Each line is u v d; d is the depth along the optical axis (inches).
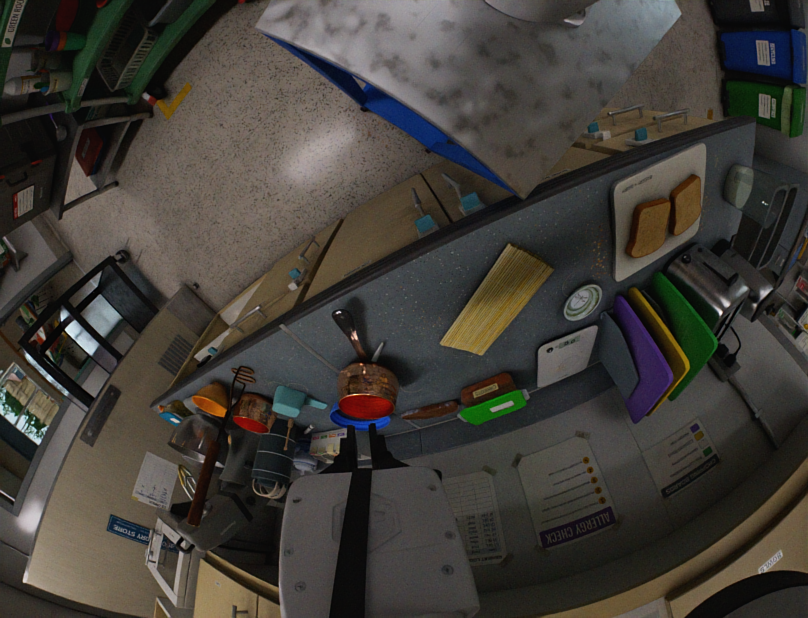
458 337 18.51
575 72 6.75
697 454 11.74
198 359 43.31
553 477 19.44
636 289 15.92
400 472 5.28
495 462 23.85
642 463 15.18
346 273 19.99
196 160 33.53
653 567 5.76
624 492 14.39
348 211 46.06
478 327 18.08
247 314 22.81
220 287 53.92
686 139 8.70
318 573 2.42
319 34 5.64
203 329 52.95
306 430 28.79
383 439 7.65
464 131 8.84
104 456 17.14
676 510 9.83
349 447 6.71
